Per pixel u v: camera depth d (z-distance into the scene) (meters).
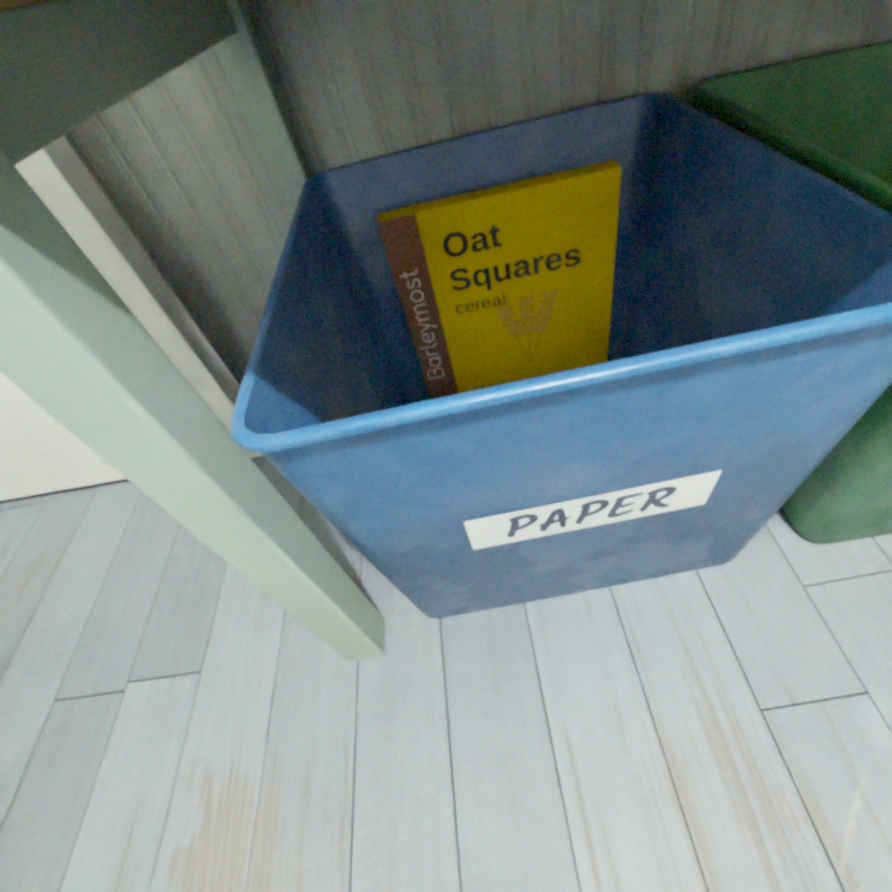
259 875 0.353
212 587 0.535
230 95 0.467
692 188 0.416
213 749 0.420
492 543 0.337
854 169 0.283
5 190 0.147
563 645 0.424
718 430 0.259
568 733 0.378
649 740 0.365
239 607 0.512
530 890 0.320
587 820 0.340
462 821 0.353
